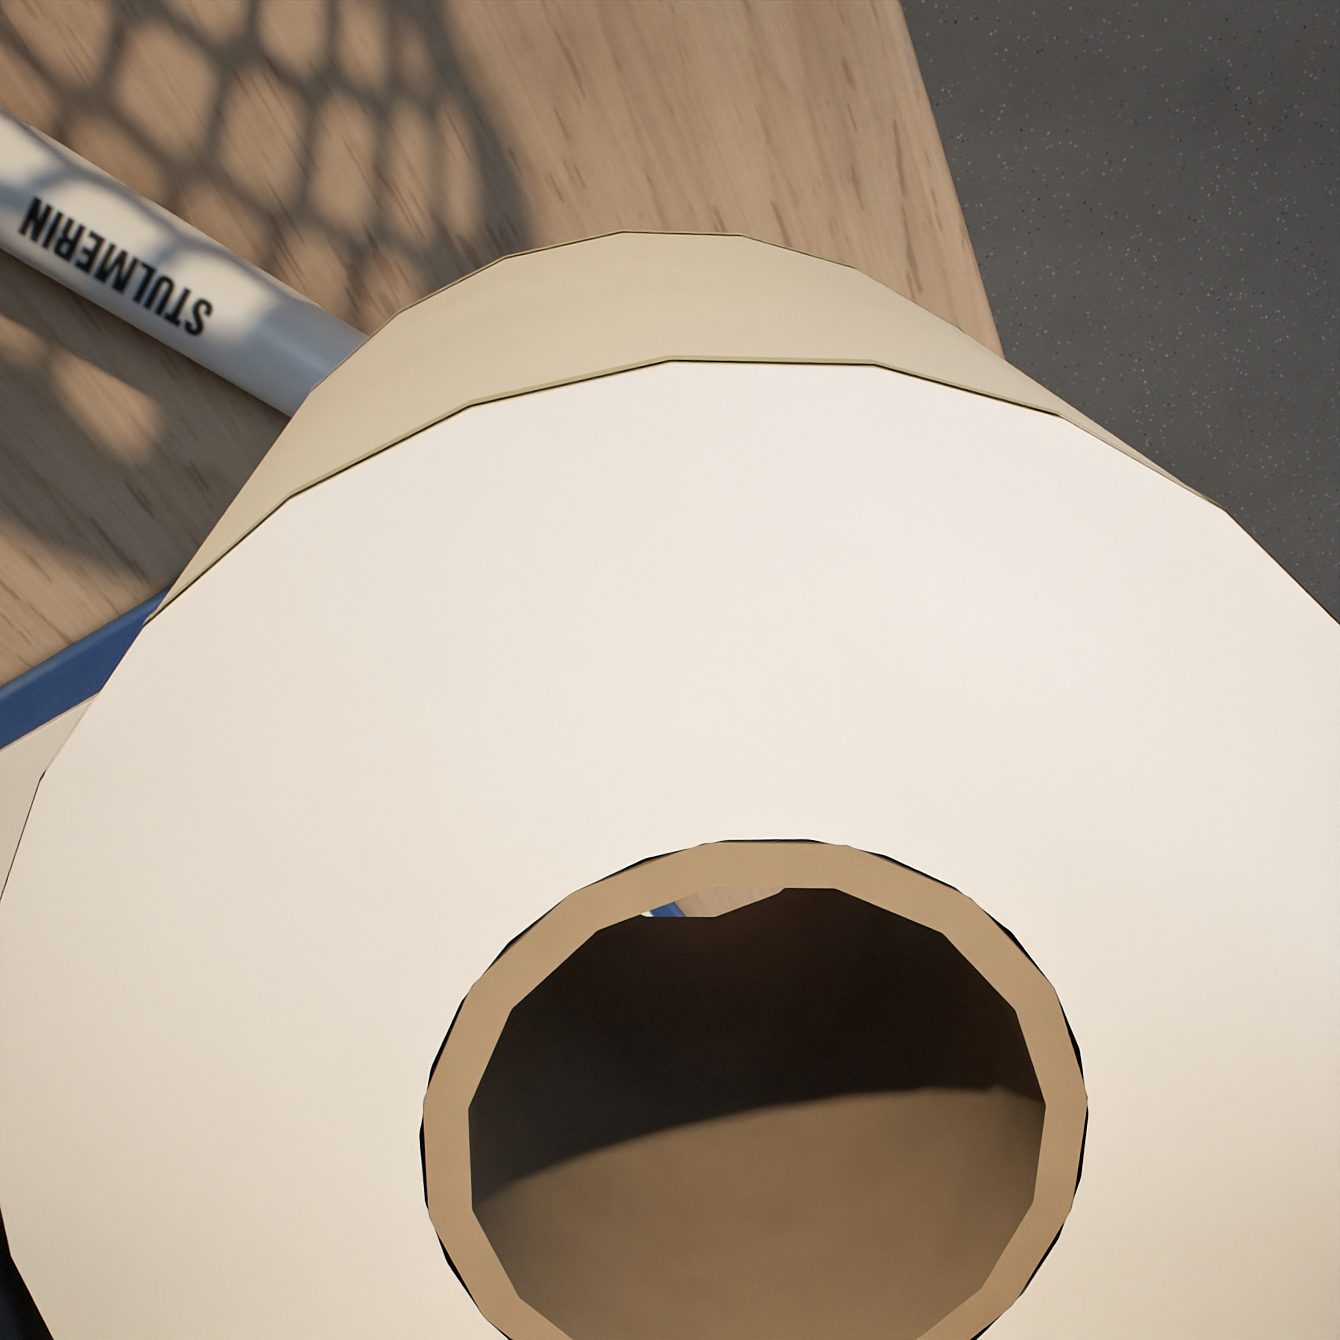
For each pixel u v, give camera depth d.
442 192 0.289
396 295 0.299
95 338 0.295
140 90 0.270
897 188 0.301
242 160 0.280
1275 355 1.332
